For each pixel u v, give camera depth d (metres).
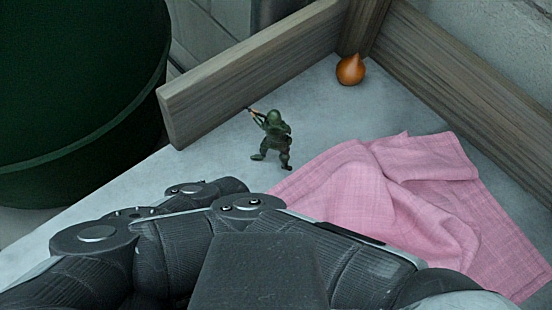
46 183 0.645
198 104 0.365
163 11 0.674
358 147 0.419
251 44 0.366
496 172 0.457
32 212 0.785
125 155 0.738
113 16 0.491
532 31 0.390
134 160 0.798
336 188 0.381
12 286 0.073
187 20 0.948
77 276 0.078
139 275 0.091
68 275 0.077
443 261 0.351
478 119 0.440
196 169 0.399
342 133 0.447
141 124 0.711
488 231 0.418
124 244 0.089
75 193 0.738
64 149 0.572
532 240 0.423
